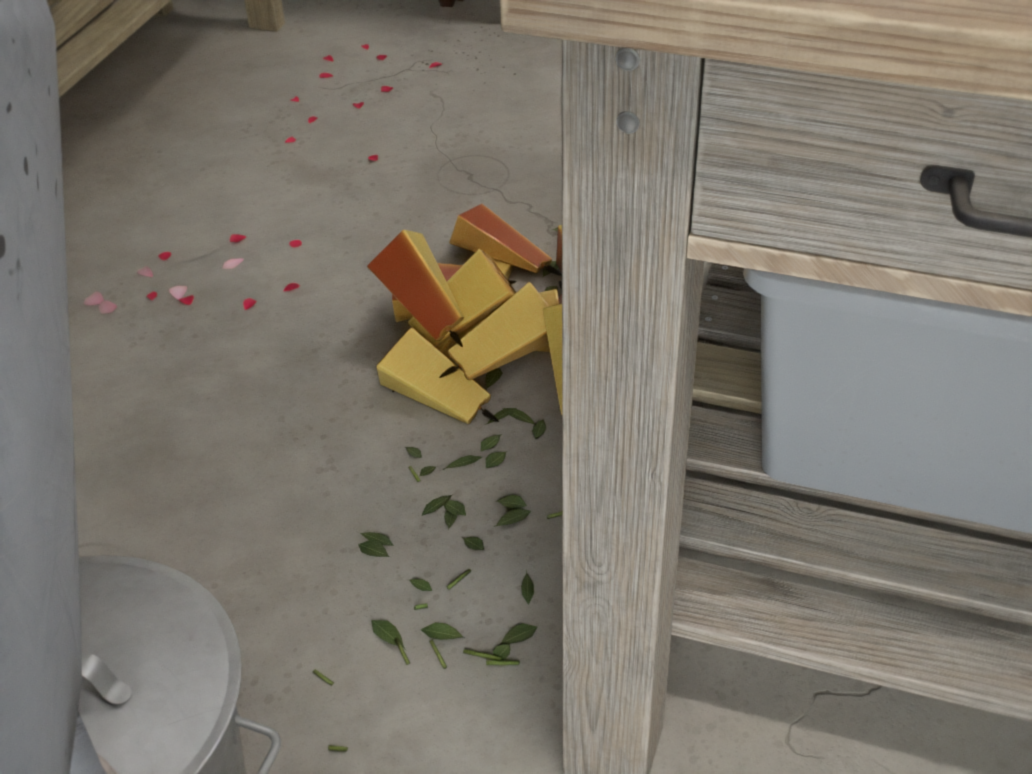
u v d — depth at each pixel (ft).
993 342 3.987
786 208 2.802
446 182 7.357
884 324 4.070
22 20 0.322
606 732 4.303
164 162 7.586
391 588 5.193
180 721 3.562
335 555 5.328
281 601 5.158
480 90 8.117
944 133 2.578
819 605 4.338
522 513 5.466
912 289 2.836
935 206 2.688
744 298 5.563
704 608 4.340
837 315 4.104
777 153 2.723
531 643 4.977
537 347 6.012
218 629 3.820
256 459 5.751
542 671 4.880
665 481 3.450
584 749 4.411
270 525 5.459
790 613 4.316
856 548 4.517
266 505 5.544
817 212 2.785
